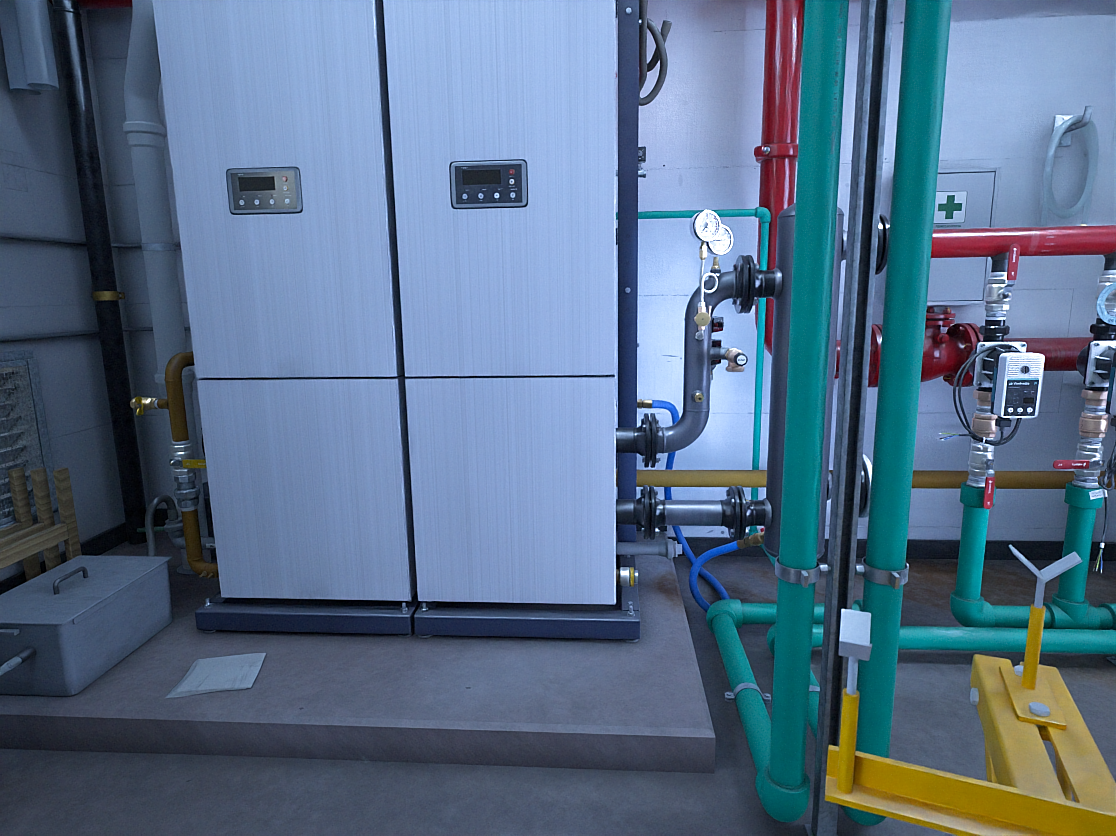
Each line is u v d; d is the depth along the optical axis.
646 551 2.102
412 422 1.791
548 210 1.665
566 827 1.340
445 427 1.786
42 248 2.290
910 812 0.732
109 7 2.345
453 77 1.624
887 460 1.134
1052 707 0.909
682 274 2.501
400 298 1.739
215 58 1.656
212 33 1.646
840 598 1.226
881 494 1.149
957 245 1.799
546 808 1.390
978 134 2.341
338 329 1.759
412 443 1.801
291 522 1.869
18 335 2.195
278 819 1.373
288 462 1.837
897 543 1.152
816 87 1.035
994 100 2.318
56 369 2.346
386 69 1.697
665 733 1.476
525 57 1.604
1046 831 0.703
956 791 0.732
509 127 1.636
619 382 2.131
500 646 1.833
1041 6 2.256
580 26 1.583
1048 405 2.493
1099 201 2.352
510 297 1.711
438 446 1.797
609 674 1.691
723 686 1.806
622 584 1.931
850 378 1.120
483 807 1.396
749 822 1.345
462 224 1.686
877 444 1.147
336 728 1.531
